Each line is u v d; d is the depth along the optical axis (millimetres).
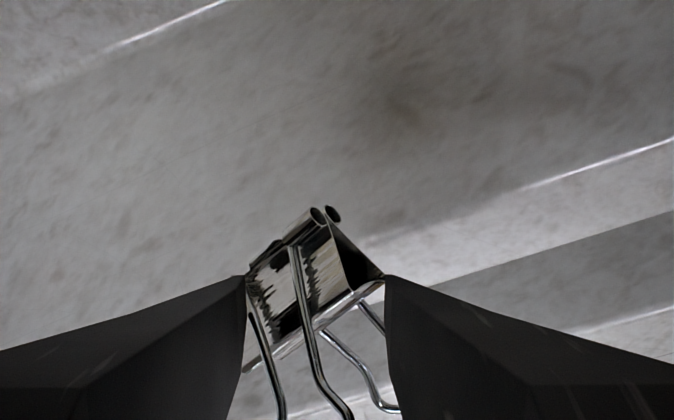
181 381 109
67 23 252
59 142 259
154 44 256
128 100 254
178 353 107
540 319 262
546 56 213
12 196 260
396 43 228
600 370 83
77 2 247
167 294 232
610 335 256
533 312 265
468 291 278
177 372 107
